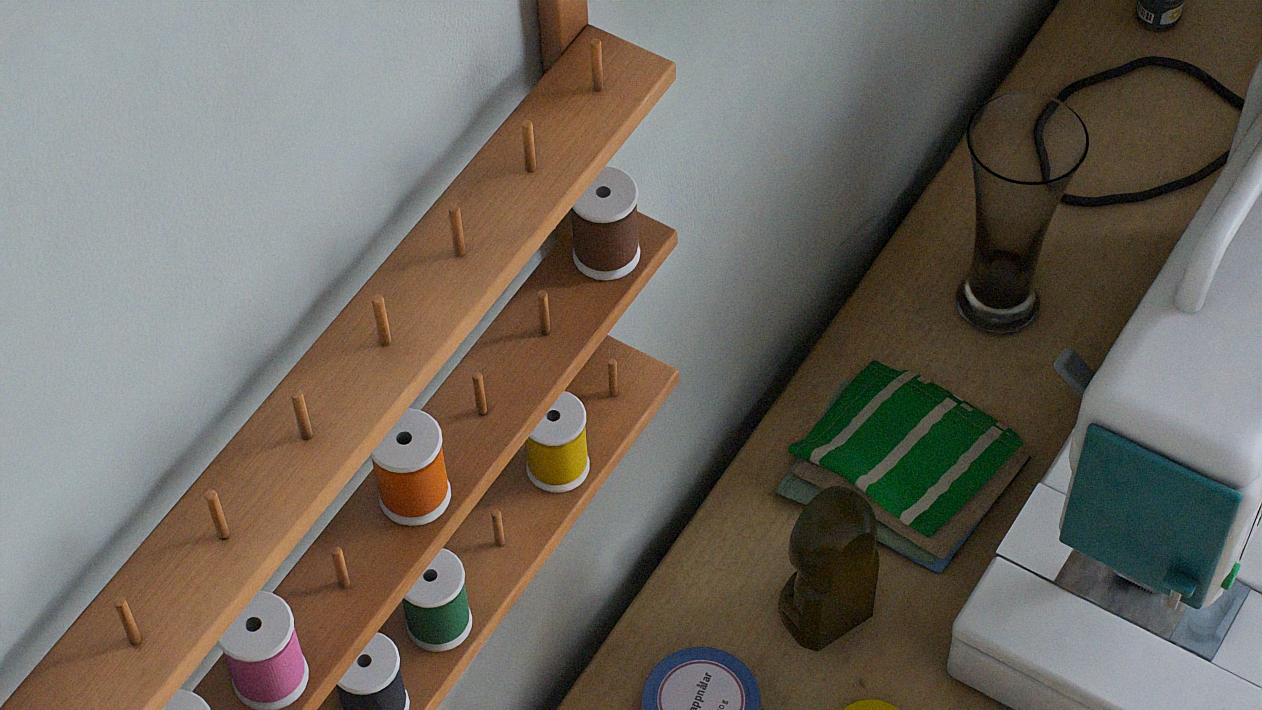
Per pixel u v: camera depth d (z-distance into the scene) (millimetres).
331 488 902
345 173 931
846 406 1567
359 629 1000
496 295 961
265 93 850
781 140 1400
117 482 881
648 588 1500
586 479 1183
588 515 1395
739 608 1490
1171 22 1756
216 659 1028
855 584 1428
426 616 1099
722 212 1363
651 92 1013
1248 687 1369
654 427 1431
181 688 1010
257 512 894
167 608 871
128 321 837
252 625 956
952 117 1731
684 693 1424
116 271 815
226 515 894
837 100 1462
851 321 1618
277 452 910
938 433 1543
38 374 801
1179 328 1258
